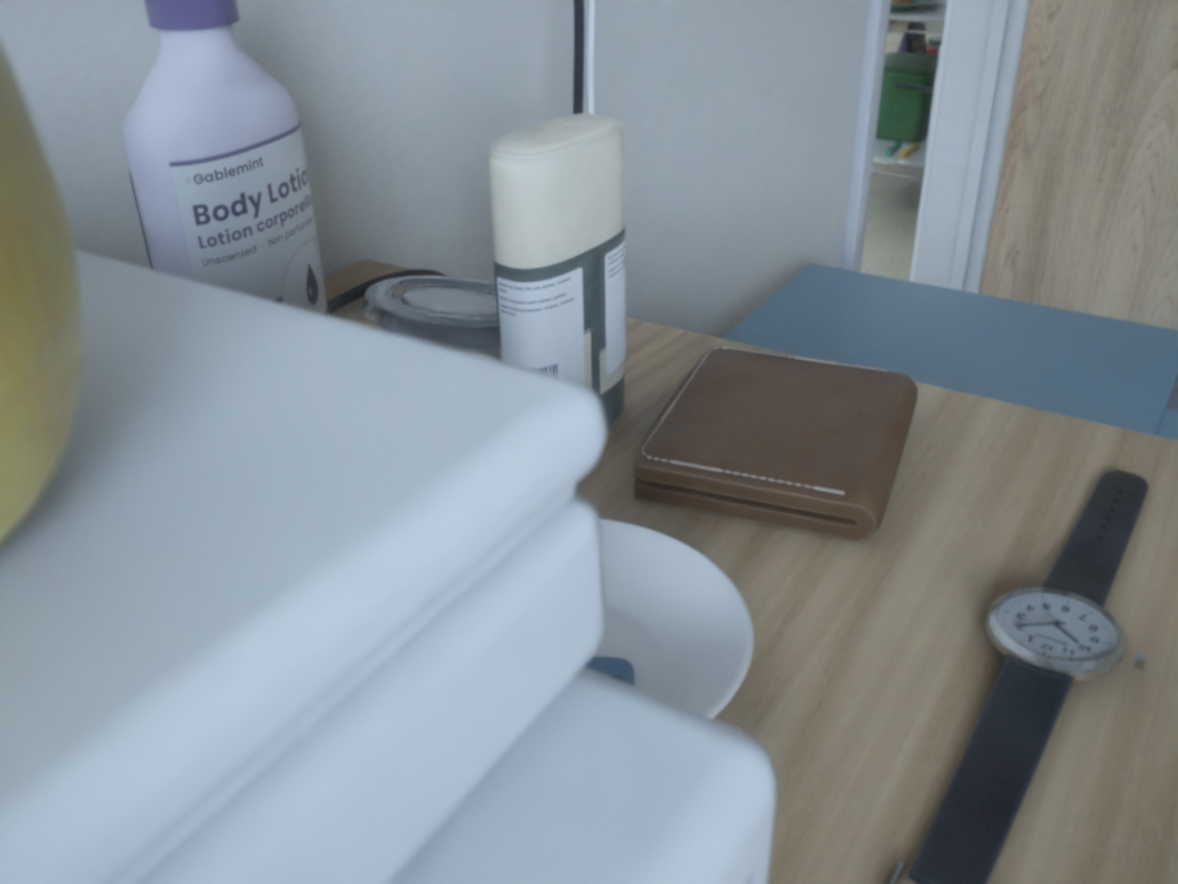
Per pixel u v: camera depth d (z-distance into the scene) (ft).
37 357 0.319
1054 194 7.068
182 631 0.318
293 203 1.527
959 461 1.425
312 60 1.909
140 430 0.423
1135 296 7.060
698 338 1.772
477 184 2.402
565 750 0.491
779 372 1.529
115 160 1.630
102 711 0.290
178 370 0.468
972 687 1.063
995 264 7.476
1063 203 7.061
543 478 0.421
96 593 0.334
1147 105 6.557
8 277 0.303
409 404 0.437
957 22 7.072
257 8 1.781
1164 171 6.658
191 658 0.309
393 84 2.097
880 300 3.404
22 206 0.313
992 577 1.212
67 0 1.506
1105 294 7.159
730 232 3.654
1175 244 6.798
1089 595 1.150
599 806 0.463
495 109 2.390
